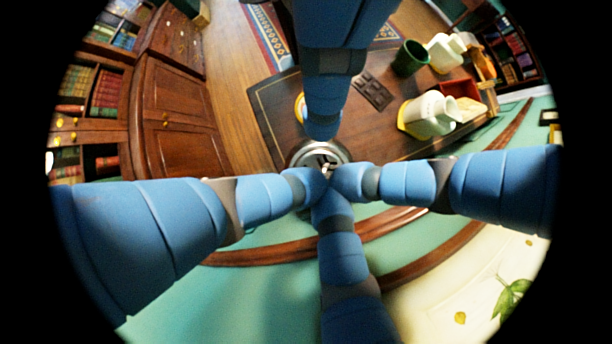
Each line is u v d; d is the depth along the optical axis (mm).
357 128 294
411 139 282
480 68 179
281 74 296
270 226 340
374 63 269
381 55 263
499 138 123
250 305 102
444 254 65
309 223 286
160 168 483
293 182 63
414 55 214
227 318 79
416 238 121
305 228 270
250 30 1022
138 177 386
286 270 160
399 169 52
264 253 194
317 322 70
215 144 1010
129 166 365
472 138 241
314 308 88
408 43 187
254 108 312
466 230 67
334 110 62
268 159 1150
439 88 208
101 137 193
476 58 153
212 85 1132
